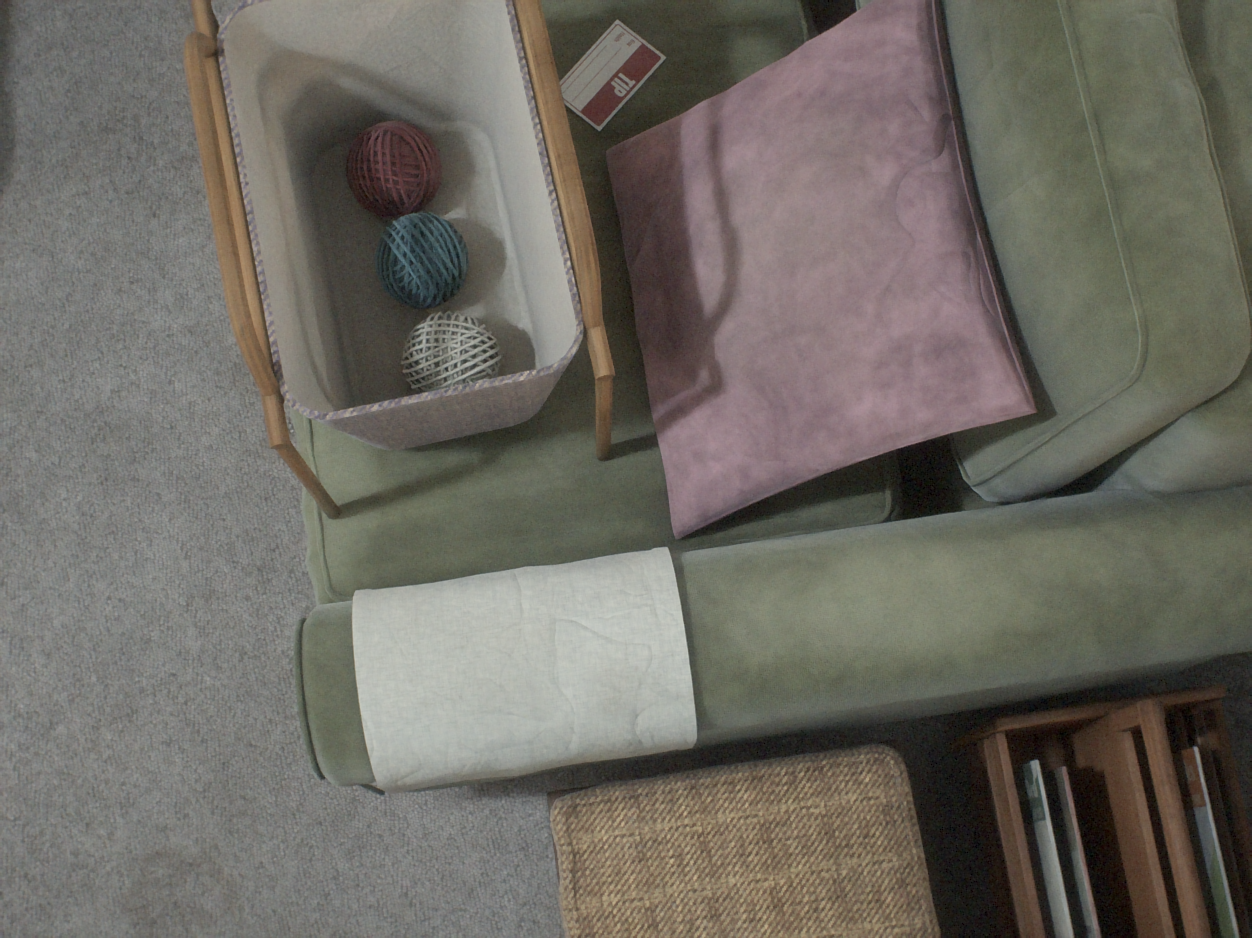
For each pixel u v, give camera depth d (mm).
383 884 1984
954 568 1446
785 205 1479
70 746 2018
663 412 1591
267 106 1547
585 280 1346
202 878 1985
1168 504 1473
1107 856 1840
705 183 1549
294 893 1981
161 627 2051
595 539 1630
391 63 1573
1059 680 1653
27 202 2174
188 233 2165
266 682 2037
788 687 1443
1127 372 1294
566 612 1429
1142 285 1269
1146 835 1707
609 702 1422
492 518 1629
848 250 1443
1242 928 1799
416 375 1558
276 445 1370
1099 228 1298
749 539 1638
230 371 2124
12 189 2178
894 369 1426
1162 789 1625
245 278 1400
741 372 1509
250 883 1984
